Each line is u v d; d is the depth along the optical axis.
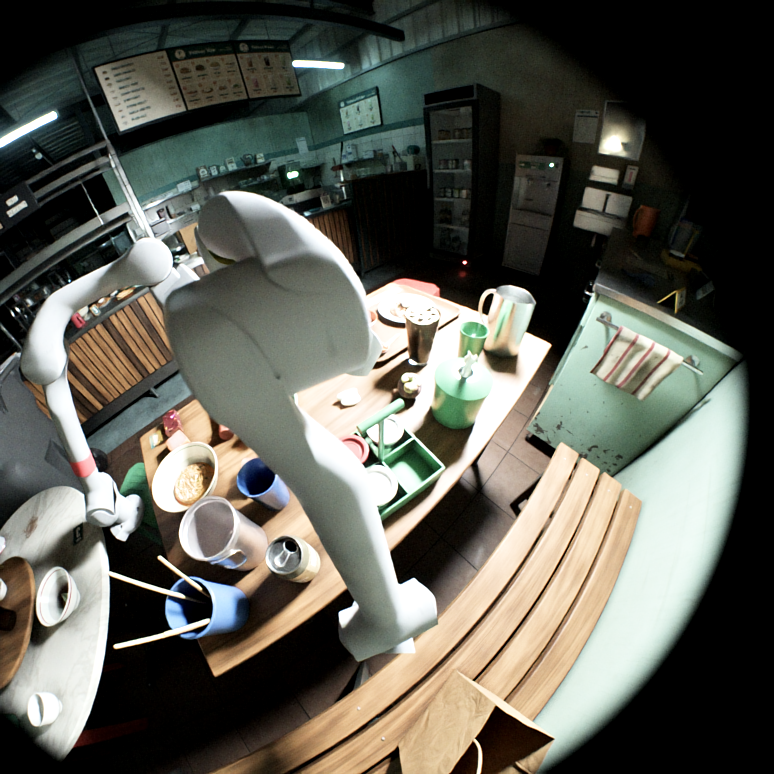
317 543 0.424
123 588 1.045
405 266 2.896
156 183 2.758
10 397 0.961
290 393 0.106
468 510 1.010
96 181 5.096
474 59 1.229
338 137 3.172
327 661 0.735
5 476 0.784
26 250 6.106
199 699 0.662
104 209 7.260
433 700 0.347
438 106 1.543
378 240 2.599
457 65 1.378
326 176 3.971
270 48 1.157
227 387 0.086
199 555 0.345
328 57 2.156
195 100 1.210
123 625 0.673
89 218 7.078
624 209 1.159
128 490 0.959
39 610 0.327
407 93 1.974
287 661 0.756
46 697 0.207
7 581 0.382
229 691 0.685
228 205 0.101
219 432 0.615
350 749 0.308
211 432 0.668
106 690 0.663
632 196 1.044
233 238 0.110
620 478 0.654
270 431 0.105
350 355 0.098
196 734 0.555
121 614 0.943
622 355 0.515
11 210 0.797
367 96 2.314
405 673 0.410
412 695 0.371
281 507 0.473
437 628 0.463
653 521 0.357
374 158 2.870
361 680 0.512
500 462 1.109
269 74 1.310
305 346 0.088
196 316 0.079
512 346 0.574
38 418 1.144
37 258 1.387
